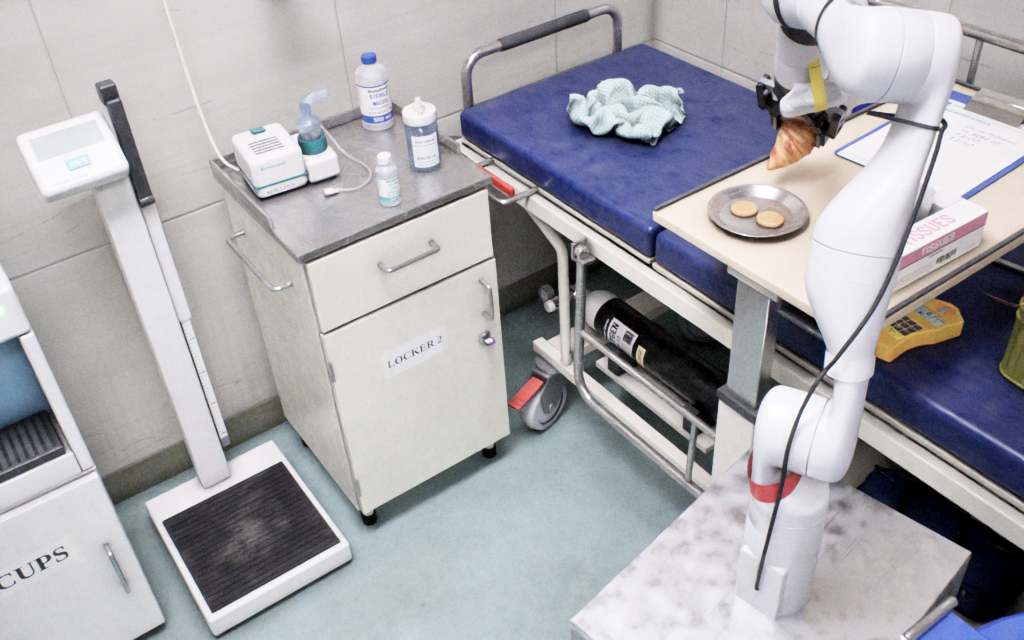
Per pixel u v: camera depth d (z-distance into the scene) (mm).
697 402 2175
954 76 946
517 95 2313
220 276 2315
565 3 2516
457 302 2097
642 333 2305
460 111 2489
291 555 2198
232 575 2167
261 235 1999
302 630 2131
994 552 1710
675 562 1336
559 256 2219
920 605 1257
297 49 2150
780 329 1635
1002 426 1380
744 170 1628
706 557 1339
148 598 2076
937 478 1443
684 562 1335
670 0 2638
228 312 2376
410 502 2395
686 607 1279
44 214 2003
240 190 1964
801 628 1243
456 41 2380
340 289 1902
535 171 2091
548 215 2077
